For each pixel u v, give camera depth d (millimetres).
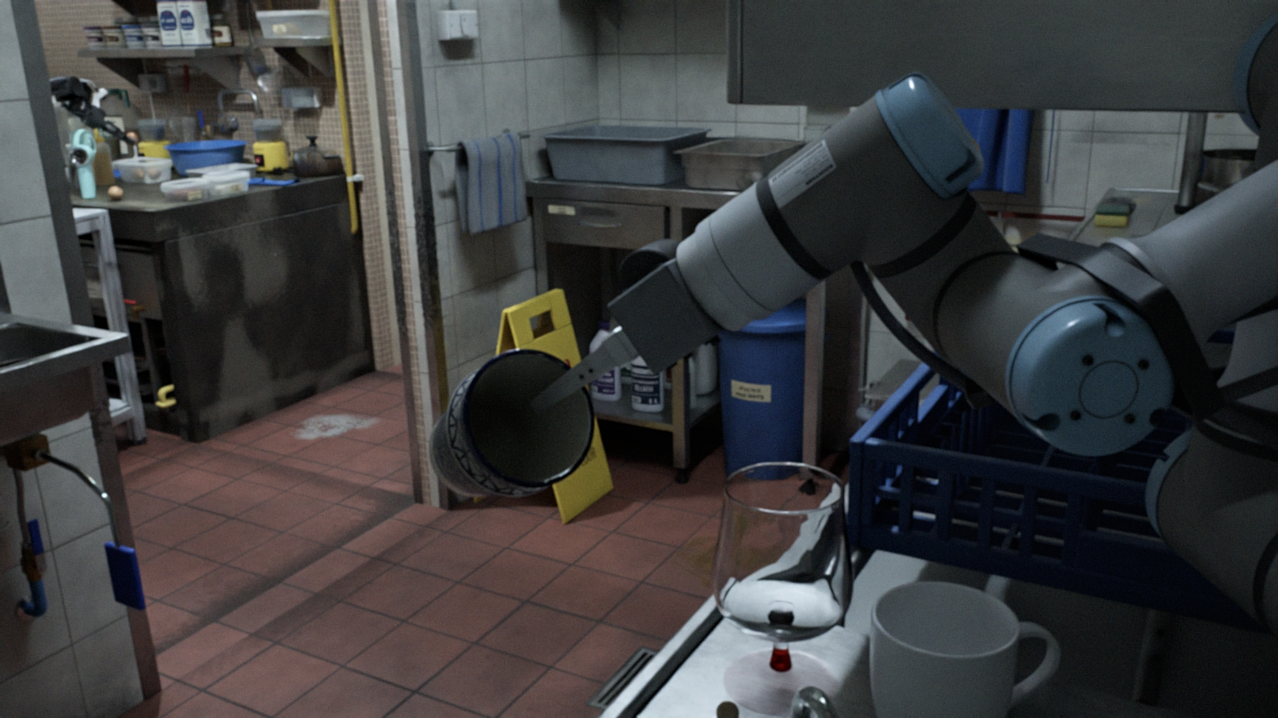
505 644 2364
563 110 3270
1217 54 642
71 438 1983
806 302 3097
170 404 3600
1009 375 440
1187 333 417
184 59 4278
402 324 2903
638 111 3378
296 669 2292
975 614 707
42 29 4676
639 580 2618
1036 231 2896
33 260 1877
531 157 3154
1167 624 968
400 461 3366
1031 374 424
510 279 3139
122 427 3711
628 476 3213
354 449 3471
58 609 2004
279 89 4095
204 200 3459
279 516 3010
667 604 2508
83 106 3586
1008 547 905
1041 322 433
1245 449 566
